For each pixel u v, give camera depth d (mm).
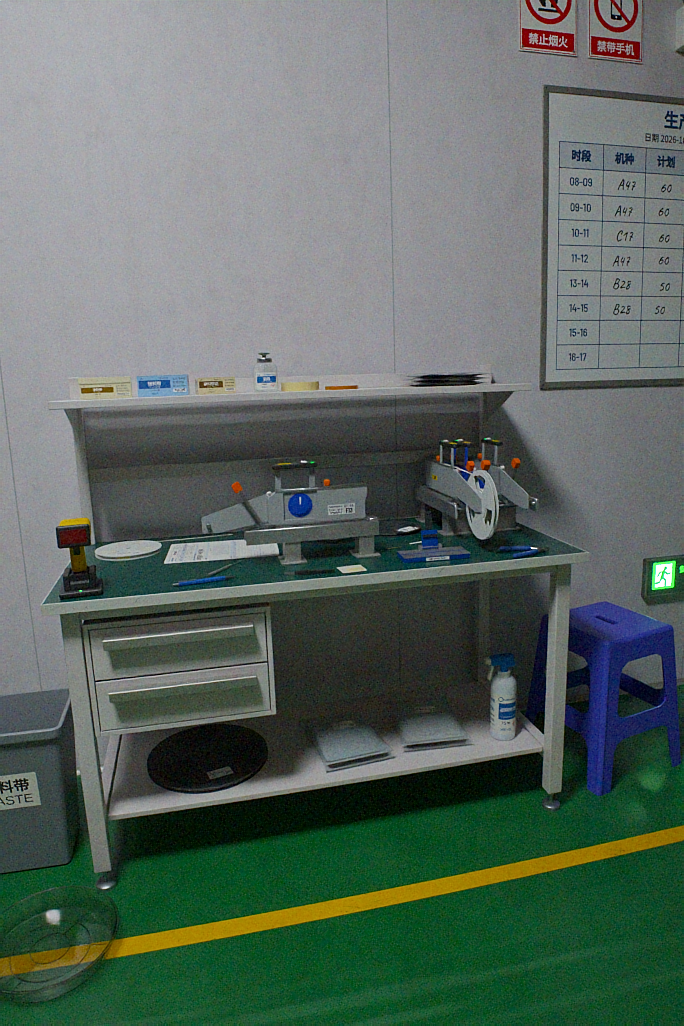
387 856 1693
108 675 1505
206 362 1971
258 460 2011
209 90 1837
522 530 1946
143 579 1576
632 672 2518
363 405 2099
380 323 2064
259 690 1592
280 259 1964
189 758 1820
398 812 1868
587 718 1934
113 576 1609
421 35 1934
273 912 1518
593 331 2223
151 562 1727
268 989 1316
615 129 2114
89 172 1809
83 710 1501
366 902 1540
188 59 1811
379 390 1806
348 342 2053
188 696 1555
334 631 2216
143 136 1822
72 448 1931
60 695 1802
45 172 1785
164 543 1931
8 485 1909
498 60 1997
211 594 1488
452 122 2001
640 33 2074
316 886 1597
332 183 1957
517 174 2074
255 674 1565
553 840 1726
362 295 2037
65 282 1847
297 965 1372
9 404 1871
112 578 1592
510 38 1992
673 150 2171
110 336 1899
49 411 1899
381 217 2006
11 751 1580
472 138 2023
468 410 2180
